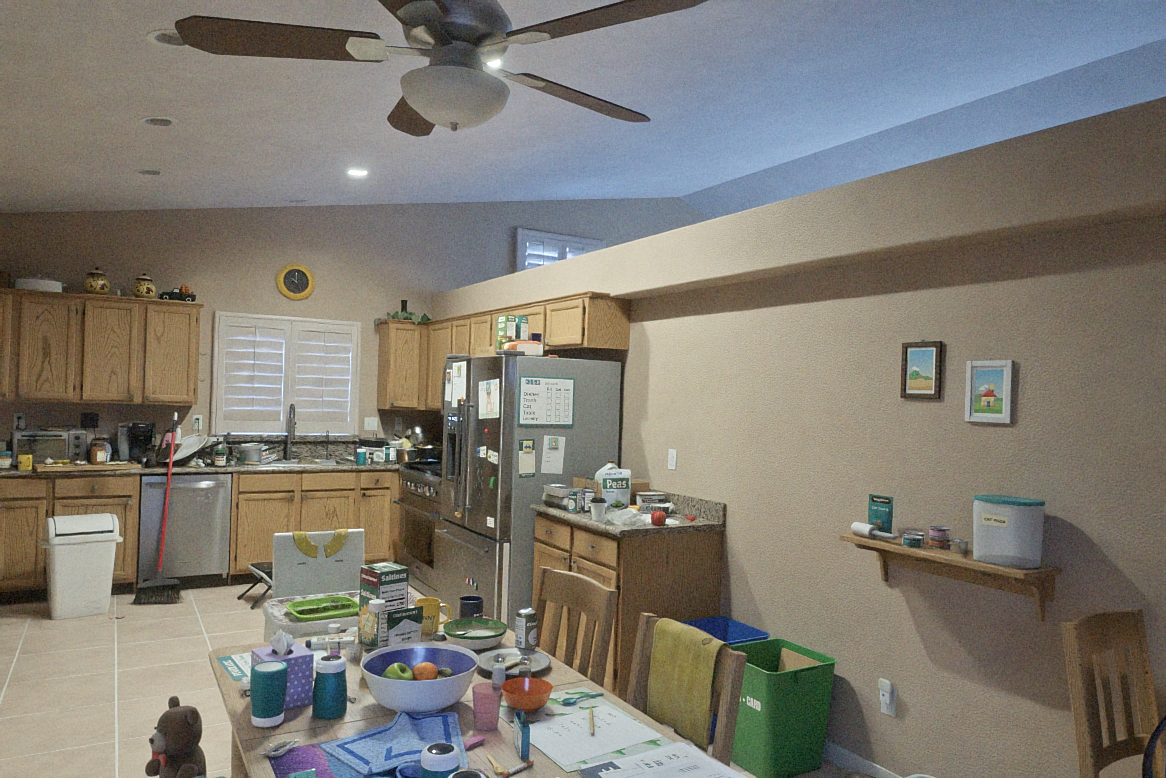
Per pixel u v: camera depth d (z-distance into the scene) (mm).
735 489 3992
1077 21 4245
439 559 5221
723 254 3871
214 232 6485
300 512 6276
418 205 7347
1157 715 2367
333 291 6972
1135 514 2433
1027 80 5404
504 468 4474
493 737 1806
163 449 6037
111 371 5864
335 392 6966
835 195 3276
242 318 6571
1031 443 2714
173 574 5809
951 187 2820
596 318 4725
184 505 5838
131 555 5693
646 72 4253
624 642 3768
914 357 3113
